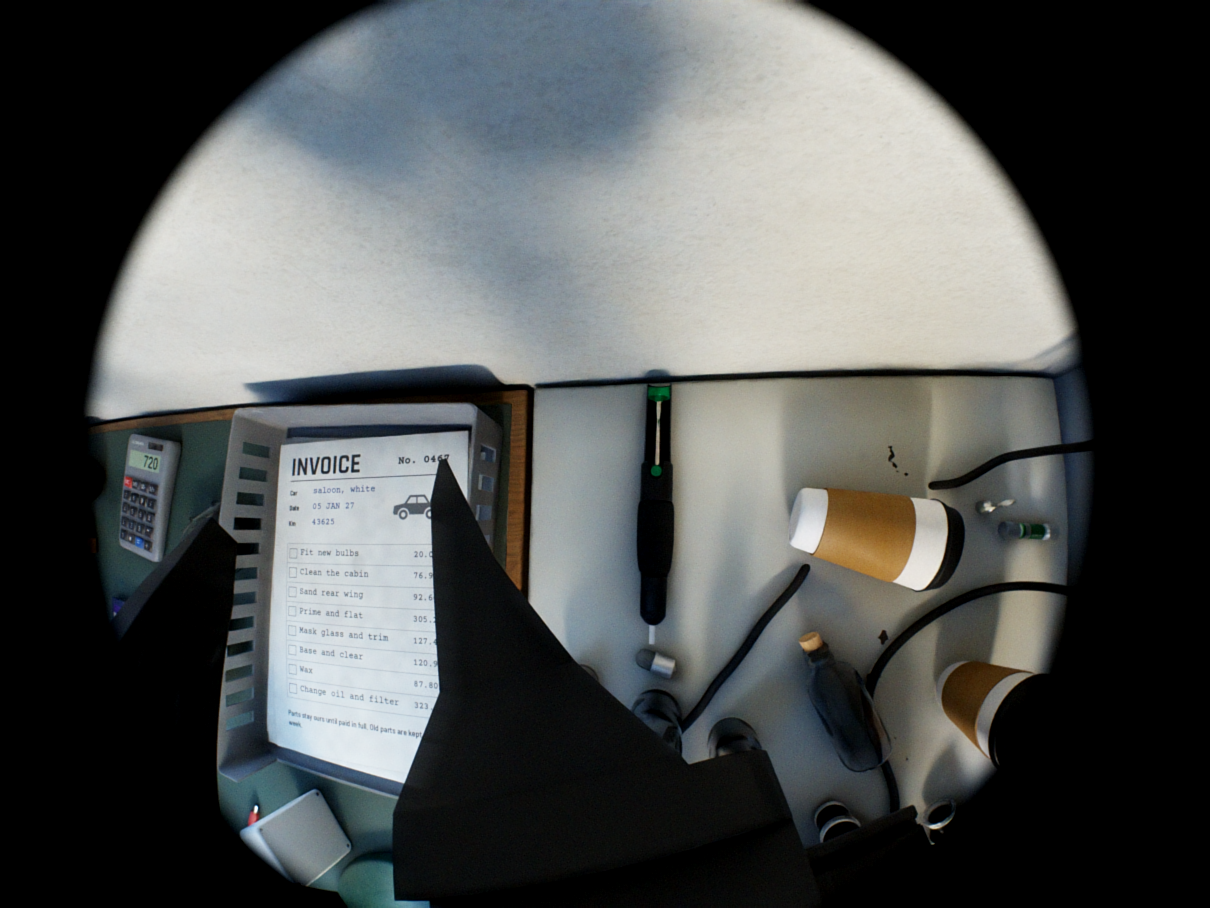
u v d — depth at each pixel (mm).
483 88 121
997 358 307
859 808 302
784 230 186
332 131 132
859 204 165
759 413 358
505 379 396
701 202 172
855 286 227
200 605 85
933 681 306
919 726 303
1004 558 307
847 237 187
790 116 127
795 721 322
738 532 349
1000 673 243
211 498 455
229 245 189
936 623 311
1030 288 204
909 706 307
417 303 257
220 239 183
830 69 108
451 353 336
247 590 395
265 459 417
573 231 192
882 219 172
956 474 323
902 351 310
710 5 93
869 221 174
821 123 128
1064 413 325
